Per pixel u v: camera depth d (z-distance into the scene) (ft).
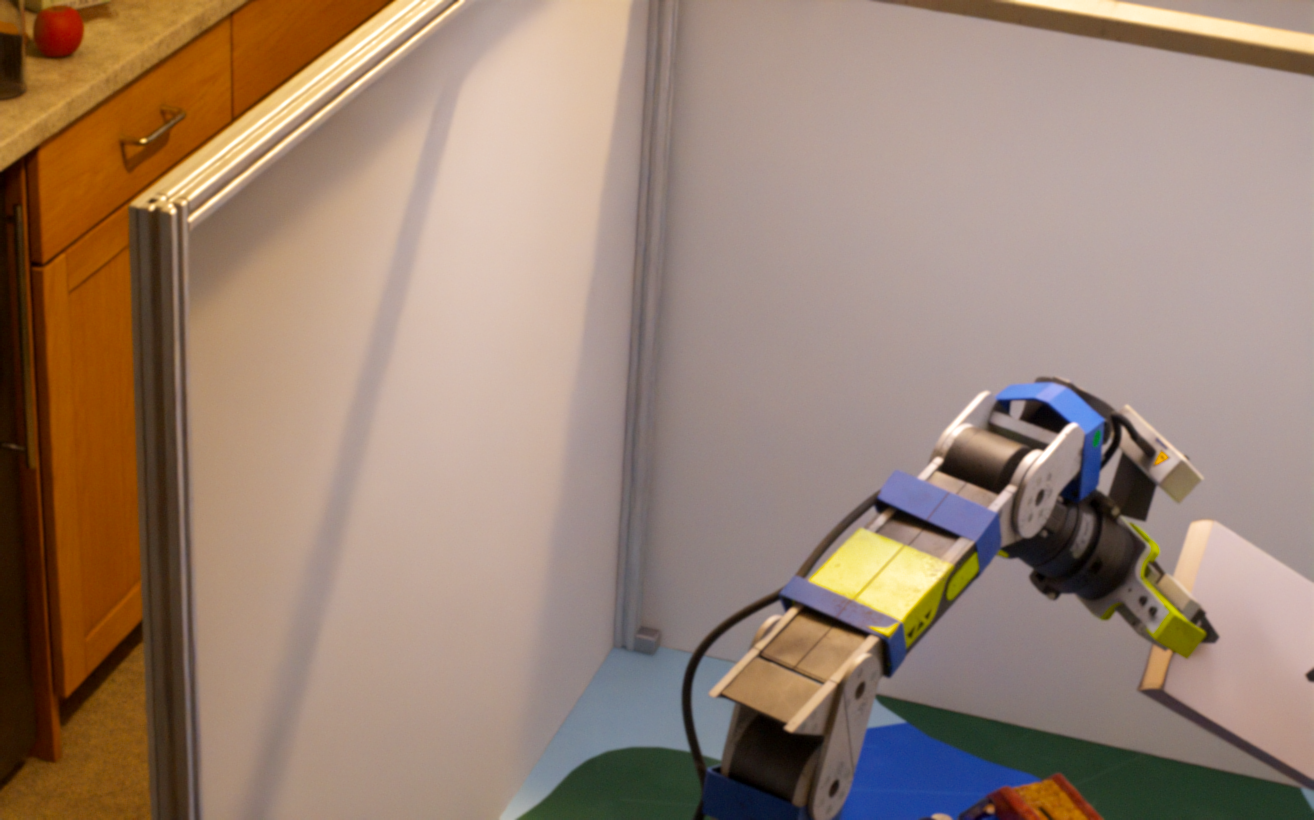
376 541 6.268
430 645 6.773
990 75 7.339
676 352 8.002
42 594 11.399
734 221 7.765
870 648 5.429
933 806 7.784
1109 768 7.995
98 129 10.913
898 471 5.796
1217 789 7.925
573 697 8.113
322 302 5.687
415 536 6.515
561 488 7.586
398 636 6.534
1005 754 8.032
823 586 5.571
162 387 4.952
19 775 11.692
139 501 5.060
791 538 8.144
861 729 5.484
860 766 7.941
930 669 8.182
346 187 5.690
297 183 5.443
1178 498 6.016
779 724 5.491
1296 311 7.342
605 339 7.716
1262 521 7.634
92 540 11.629
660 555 8.315
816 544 8.125
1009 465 5.819
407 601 6.549
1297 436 7.493
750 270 7.814
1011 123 7.378
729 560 8.244
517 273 6.864
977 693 8.166
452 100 6.186
